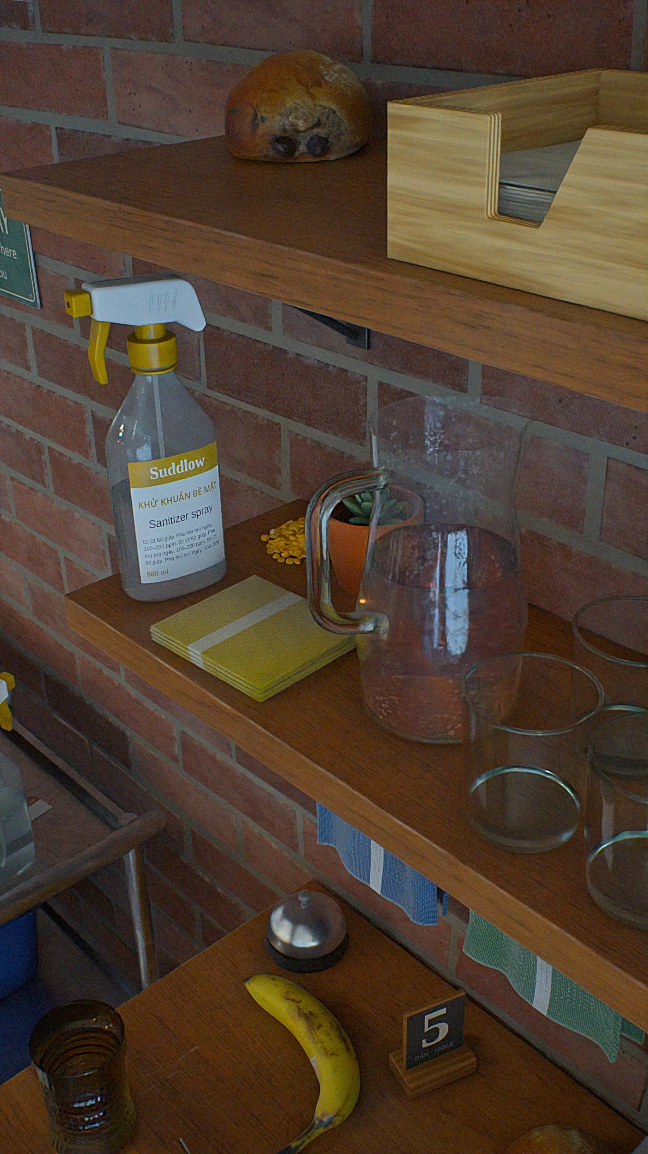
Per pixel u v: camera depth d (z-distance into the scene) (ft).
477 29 2.509
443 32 2.576
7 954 5.299
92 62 3.577
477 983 3.761
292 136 2.534
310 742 2.507
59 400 4.477
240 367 3.551
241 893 4.812
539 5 2.381
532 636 2.848
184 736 4.689
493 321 1.669
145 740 4.991
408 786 2.375
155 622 2.944
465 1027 3.699
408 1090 3.461
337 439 3.347
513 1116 3.424
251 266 2.027
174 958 5.596
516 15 2.428
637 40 2.260
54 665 5.425
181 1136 3.393
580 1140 3.137
